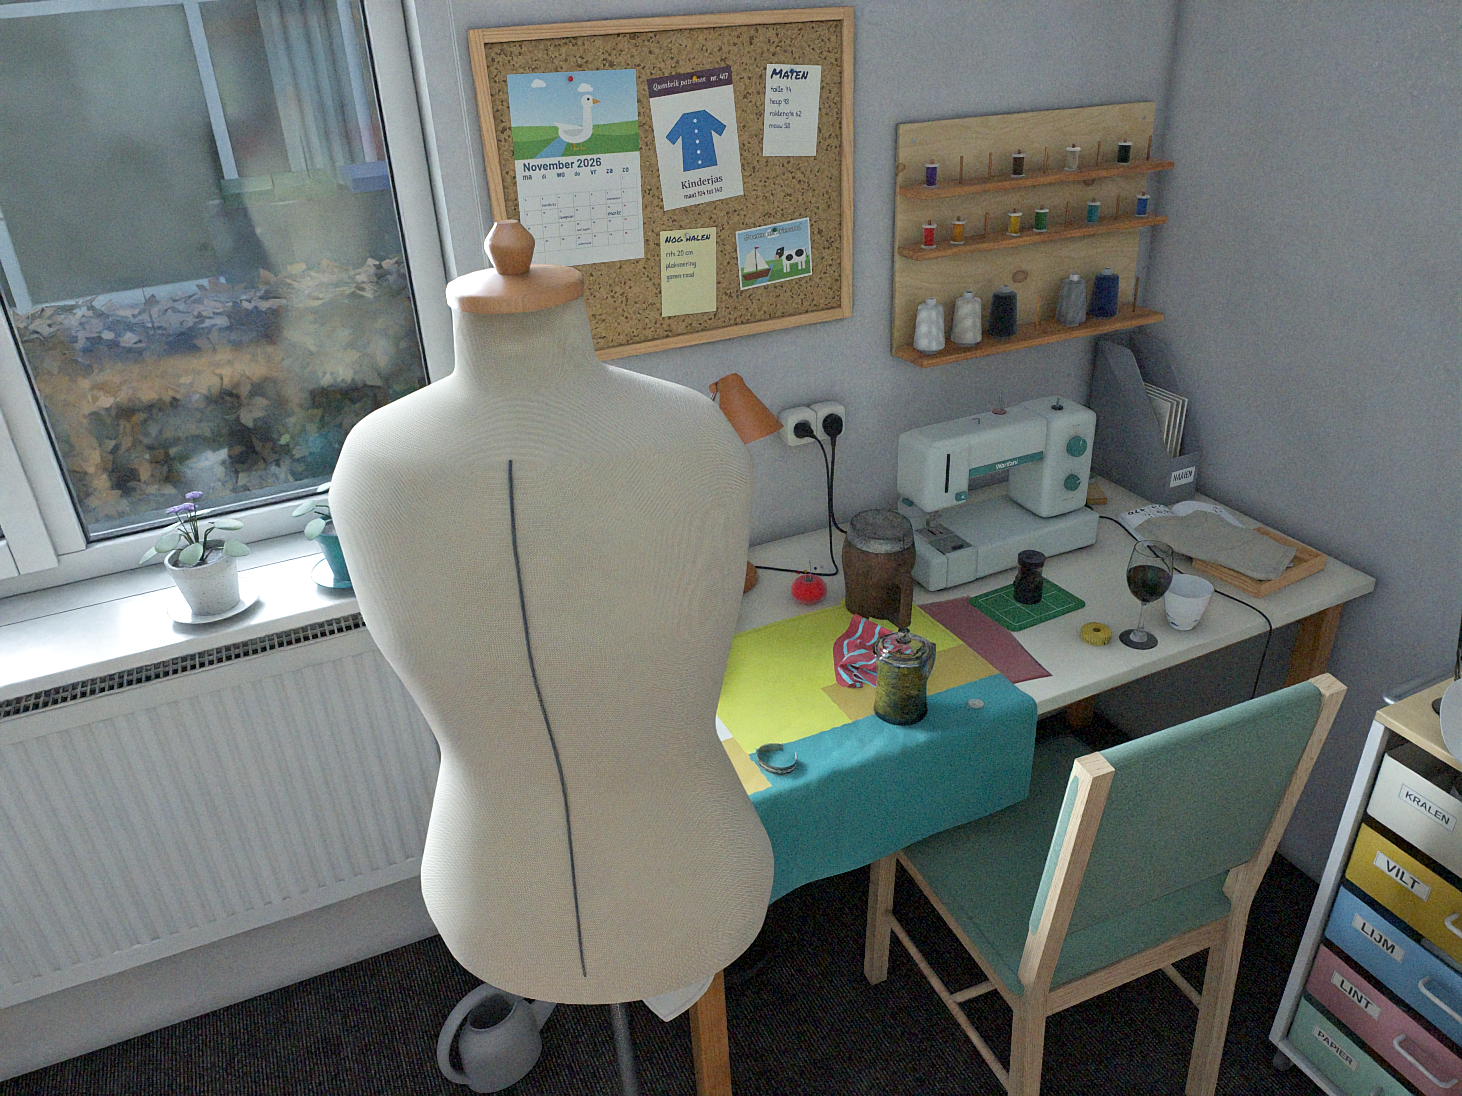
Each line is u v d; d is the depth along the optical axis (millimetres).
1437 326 1743
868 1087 1901
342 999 2122
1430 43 1635
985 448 1921
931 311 2005
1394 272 1790
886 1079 1914
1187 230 2180
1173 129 2147
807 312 1986
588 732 873
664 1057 1977
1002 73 1955
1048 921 1424
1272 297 2031
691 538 802
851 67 1805
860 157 1908
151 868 1806
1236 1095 1842
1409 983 1572
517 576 775
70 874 1745
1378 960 1617
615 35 1631
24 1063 1973
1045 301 2206
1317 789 2211
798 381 2056
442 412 797
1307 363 1995
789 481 2148
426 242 1753
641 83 1679
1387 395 1859
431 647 813
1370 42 1724
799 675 1761
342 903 2128
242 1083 1956
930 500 1914
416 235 1741
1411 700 1530
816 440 2133
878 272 2027
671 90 1702
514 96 1607
